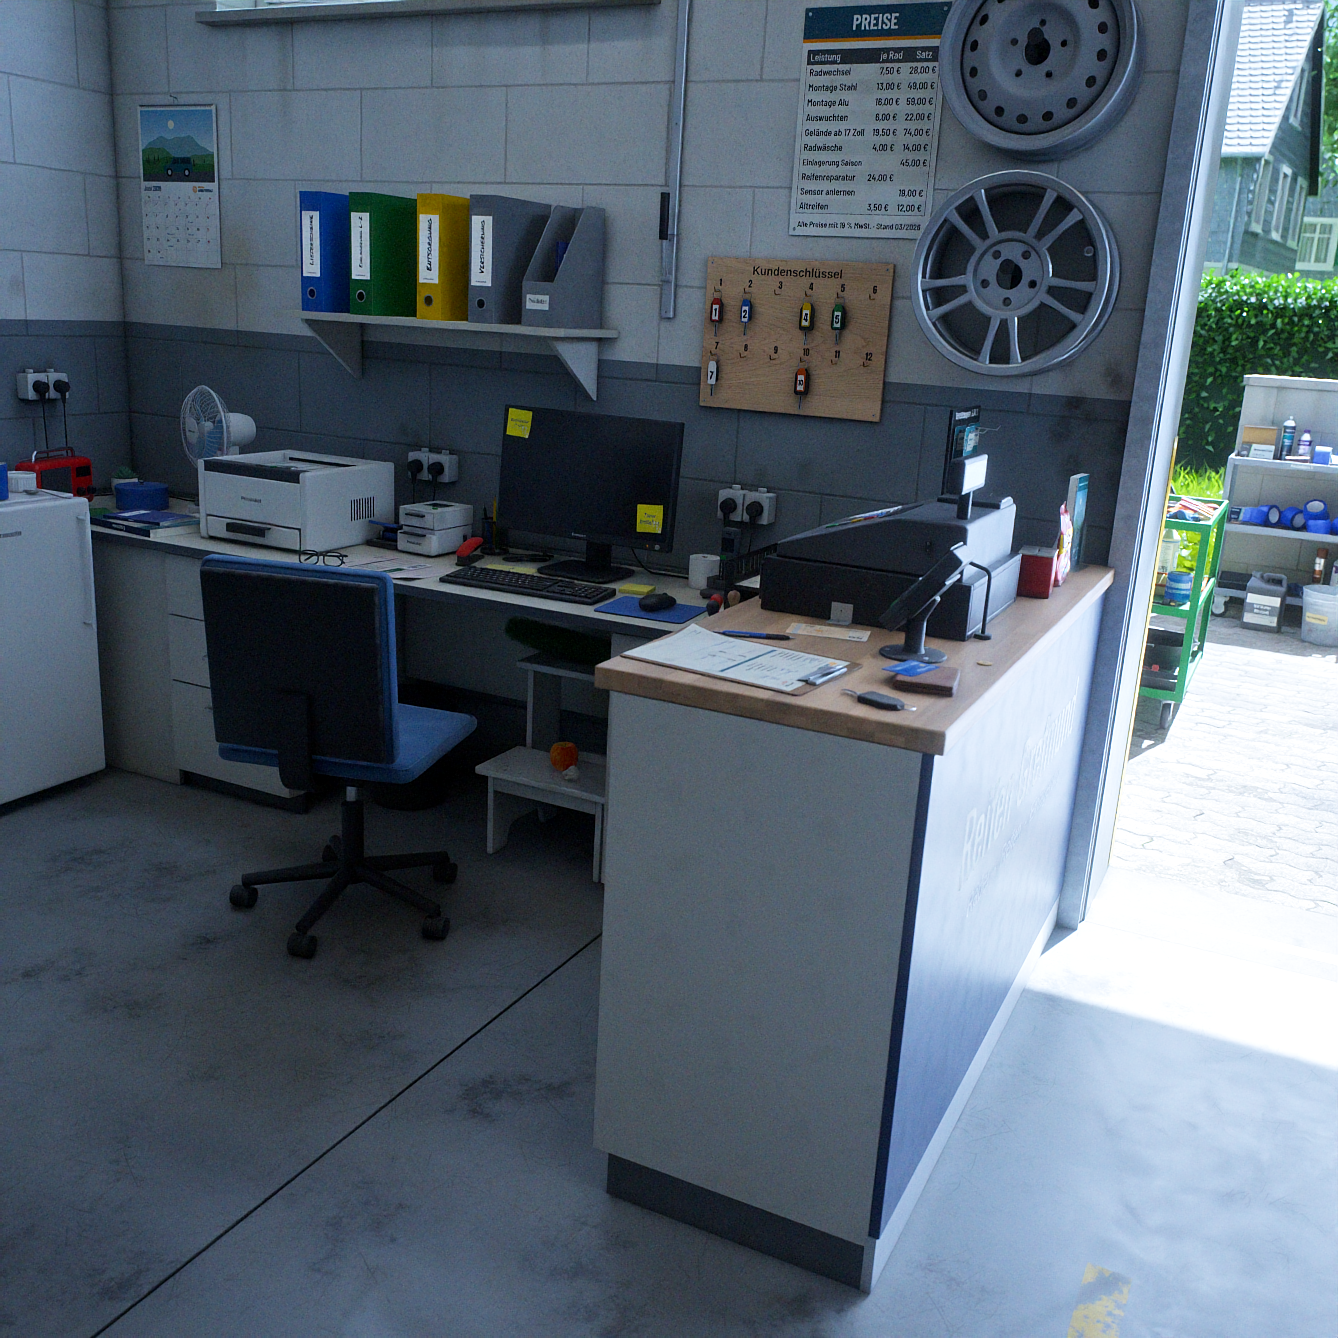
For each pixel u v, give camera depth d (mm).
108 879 3279
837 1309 2003
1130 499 3024
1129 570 3059
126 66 4148
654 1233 2143
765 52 3240
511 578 3353
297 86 3877
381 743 2784
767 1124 2054
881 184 3180
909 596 2115
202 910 3147
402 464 4004
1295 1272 2138
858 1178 2000
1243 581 7287
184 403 4045
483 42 3576
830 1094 1990
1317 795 4380
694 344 3492
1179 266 2921
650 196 3457
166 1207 2139
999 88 2865
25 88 3932
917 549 2304
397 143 3766
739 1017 2034
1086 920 3361
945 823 1931
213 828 3617
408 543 3683
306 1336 1894
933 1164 2339
